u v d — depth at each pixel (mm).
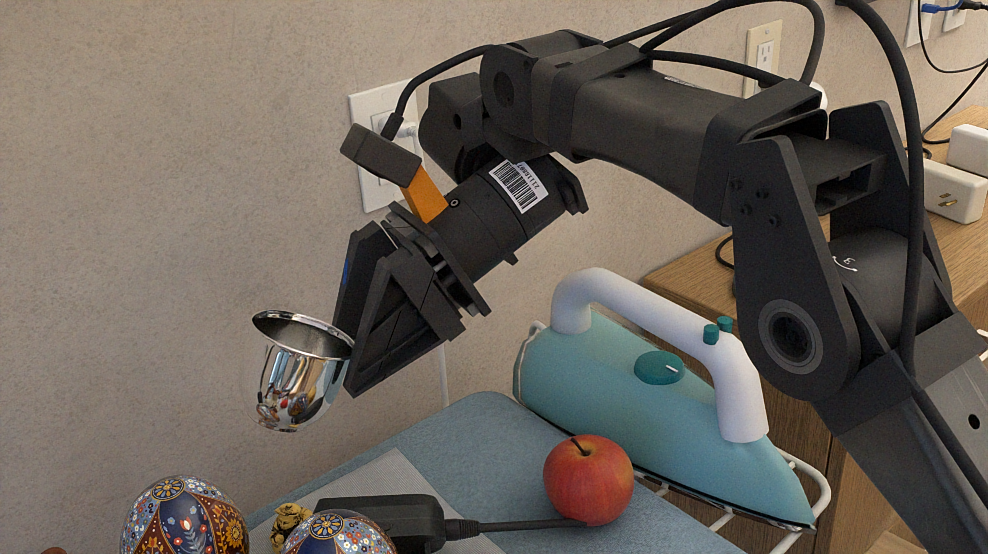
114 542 790
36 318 678
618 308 730
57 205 660
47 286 675
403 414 971
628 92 495
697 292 1115
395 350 601
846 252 416
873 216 440
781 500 672
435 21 823
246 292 790
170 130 696
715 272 1156
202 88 701
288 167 775
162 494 563
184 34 678
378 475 731
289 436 878
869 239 426
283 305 821
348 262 647
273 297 811
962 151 1382
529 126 561
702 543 649
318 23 747
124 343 732
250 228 771
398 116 593
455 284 626
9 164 629
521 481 717
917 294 375
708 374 1134
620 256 1128
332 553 519
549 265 1045
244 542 589
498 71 571
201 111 707
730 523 1204
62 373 706
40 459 719
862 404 404
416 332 605
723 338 667
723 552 641
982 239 1193
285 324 639
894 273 409
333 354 641
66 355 703
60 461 730
